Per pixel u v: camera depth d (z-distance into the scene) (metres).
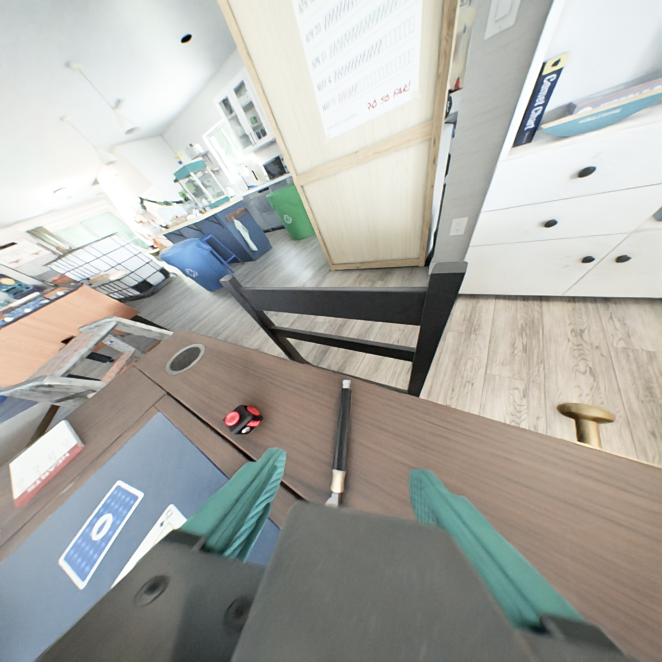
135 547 0.189
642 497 0.119
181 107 3.048
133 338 2.439
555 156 0.540
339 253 1.723
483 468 0.150
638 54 0.510
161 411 0.315
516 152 0.586
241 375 0.313
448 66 0.693
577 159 0.531
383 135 0.929
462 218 1.018
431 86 0.753
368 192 1.182
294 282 2.065
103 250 3.104
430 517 0.082
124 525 0.207
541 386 0.729
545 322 0.894
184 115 3.204
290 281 2.116
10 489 0.302
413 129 0.864
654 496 0.118
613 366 0.701
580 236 0.676
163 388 0.362
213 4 1.679
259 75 0.903
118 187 4.256
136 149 3.471
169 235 3.398
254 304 0.425
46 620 0.172
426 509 0.087
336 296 0.282
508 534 0.125
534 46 0.561
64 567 0.197
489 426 0.166
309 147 1.086
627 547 0.109
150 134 3.453
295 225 2.897
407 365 0.967
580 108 0.532
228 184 4.082
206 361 0.373
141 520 0.205
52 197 4.245
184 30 1.794
